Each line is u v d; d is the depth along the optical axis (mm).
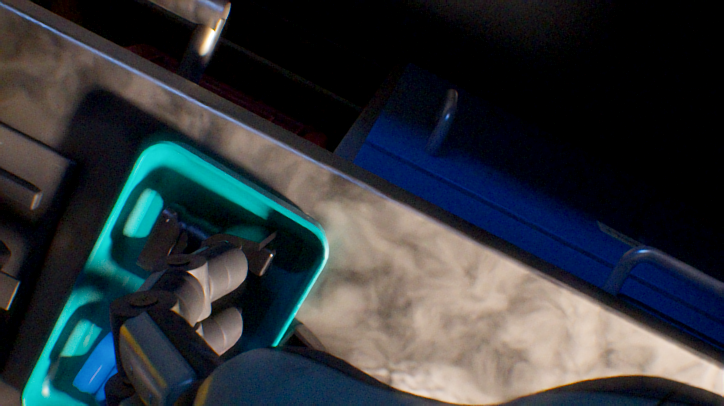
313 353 147
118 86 412
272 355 145
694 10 1223
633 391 117
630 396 116
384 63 1290
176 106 411
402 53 1284
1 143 421
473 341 426
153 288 200
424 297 423
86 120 418
